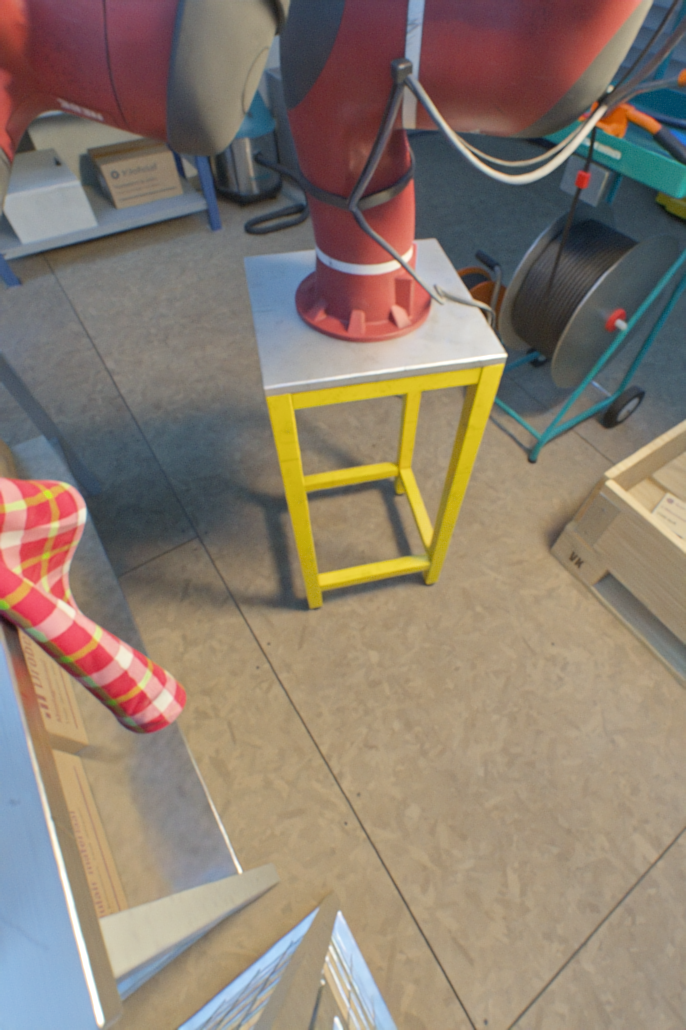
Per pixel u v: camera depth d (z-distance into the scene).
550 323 1.239
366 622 1.220
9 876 0.246
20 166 1.947
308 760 1.039
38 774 0.272
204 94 0.249
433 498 1.444
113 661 0.391
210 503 1.411
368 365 0.650
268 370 0.639
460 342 0.685
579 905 0.913
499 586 1.287
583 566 1.257
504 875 0.935
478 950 0.873
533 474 1.509
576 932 0.891
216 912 0.513
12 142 0.259
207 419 1.601
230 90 0.255
